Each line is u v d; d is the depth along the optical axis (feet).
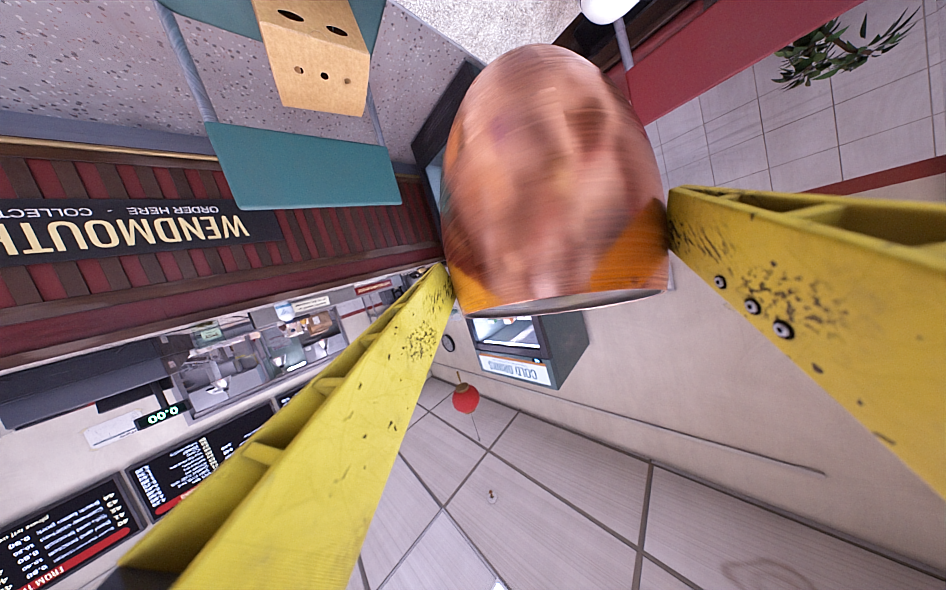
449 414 9.272
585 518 4.533
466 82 3.613
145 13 2.123
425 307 0.260
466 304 0.262
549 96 0.203
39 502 5.514
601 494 4.856
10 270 2.341
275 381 8.789
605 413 5.710
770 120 2.839
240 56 2.669
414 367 0.221
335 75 1.224
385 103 3.960
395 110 4.182
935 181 2.267
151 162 3.057
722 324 3.704
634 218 0.183
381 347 0.189
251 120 3.503
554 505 4.922
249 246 3.644
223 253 3.433
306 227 4.221
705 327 3.869
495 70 0.257
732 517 3.918
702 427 4.326
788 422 3.486
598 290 0.180
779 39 1.456
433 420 9.204
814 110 2.614
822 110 2.580
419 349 0.234
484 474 6.154
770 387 3.517
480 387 9.908
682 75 1.789
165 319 2.984
